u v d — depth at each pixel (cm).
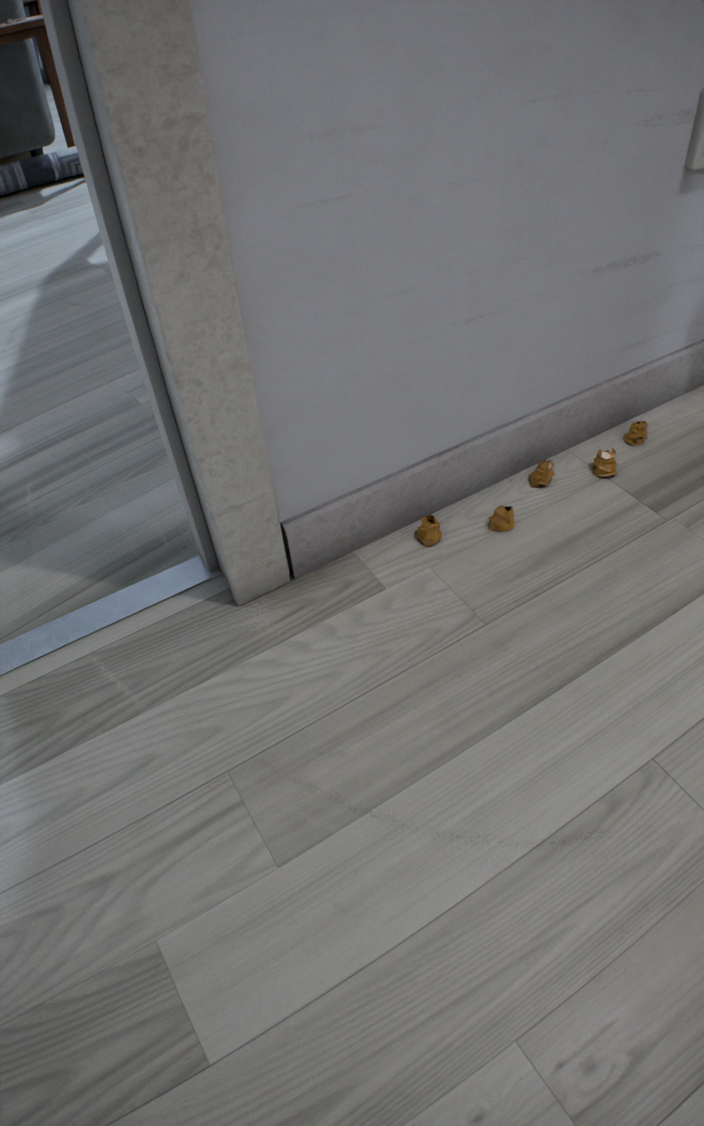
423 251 54.0
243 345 49.0
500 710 57.7
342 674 61.1
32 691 61.2
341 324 54.3
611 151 57.6
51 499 80.8
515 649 62.1
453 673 60.6
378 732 56.8
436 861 49.1
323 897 47.6
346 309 53.6
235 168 41.8
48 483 83.1
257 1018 42.1
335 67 40.7
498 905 46.6
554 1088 38.3
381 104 44.0
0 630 66.5
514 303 63.5
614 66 51.6
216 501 57.0
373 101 43.6
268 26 37.0
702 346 86.1
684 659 60.4
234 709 59.0
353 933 45.8
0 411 96.0
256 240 45.8
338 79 41.3
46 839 51.2
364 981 43.5
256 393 54.0
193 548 73.6
